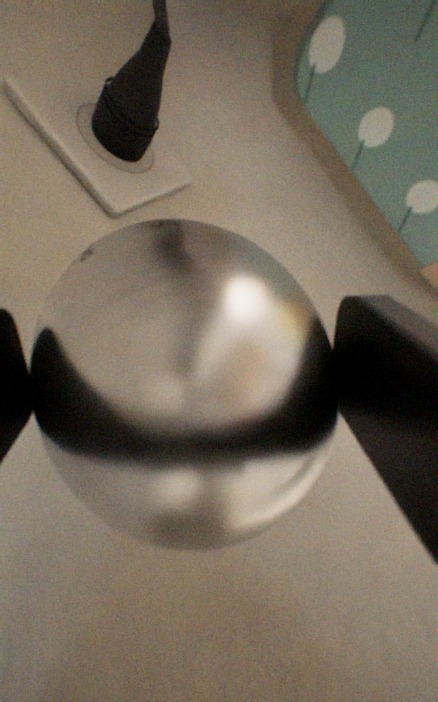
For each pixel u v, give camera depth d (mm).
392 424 52
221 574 181
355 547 241
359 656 211
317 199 406
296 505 56
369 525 256
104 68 275
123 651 147
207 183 297
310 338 55
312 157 441
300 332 54
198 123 323
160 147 264
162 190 248
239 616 179
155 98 212
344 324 67
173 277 52
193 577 173
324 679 194
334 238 394
